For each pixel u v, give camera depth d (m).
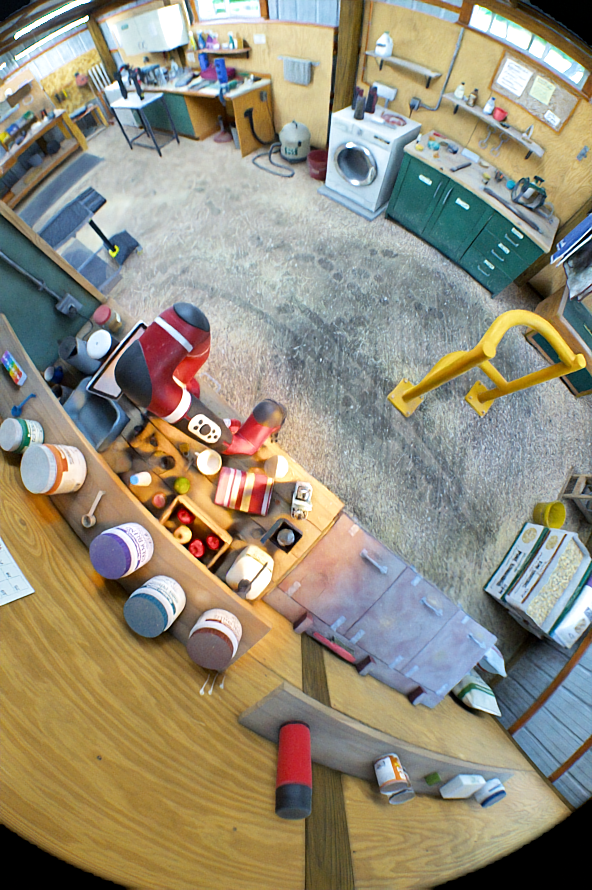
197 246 2.417
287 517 1.179
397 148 1.634
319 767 0.451
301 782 0.303
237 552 1.168
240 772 0.352
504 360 2.123
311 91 1.764
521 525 1.920
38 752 0.158
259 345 2.239
